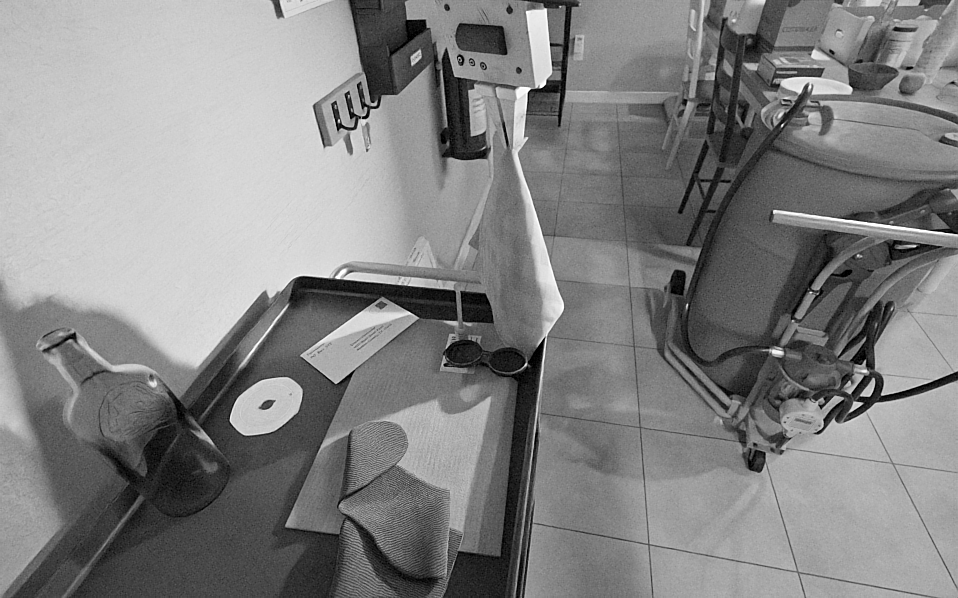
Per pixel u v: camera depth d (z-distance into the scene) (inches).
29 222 17.11
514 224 22.76
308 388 25.20
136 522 19.97
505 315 25.41
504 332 25.92
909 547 47.81
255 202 29.26
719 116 77.30
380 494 20.14
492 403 23.73
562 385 65.70
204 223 25.33
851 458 55.48
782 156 42.87
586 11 139.69
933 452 55.61
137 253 21.54
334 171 38.54
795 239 43.83
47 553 18.88
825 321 46.82
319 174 36.31
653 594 45.59
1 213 16.24
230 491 20.87
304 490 20.58
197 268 25.16
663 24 137.98
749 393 57.04
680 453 56.94
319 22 34.29
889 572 46.16
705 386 64.49
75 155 18.46
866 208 39.25
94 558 18.84
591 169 117.60
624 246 91.11
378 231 48.70
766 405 48.85
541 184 112.56
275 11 29.37
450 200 76.55
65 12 17.61
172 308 23.79
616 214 100.42
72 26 17.89
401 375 25.41
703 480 54.20
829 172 39.82
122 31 19.83
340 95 36.88
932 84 68.39
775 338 50.38
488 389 24.42
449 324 28.35
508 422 22.82
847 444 56.89
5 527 17.30
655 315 75.80
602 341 71.87
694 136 130.68
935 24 71.52
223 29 25.32
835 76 73.20
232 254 27.69
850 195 39.36
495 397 24.01
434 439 22.27
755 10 85.27
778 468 54.92
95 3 18.64
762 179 45.08
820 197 40.83
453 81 60.46
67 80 17.90
